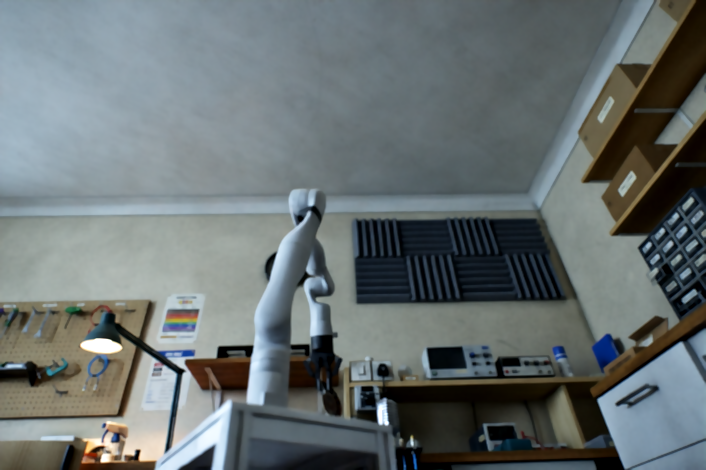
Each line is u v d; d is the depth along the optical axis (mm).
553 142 2520
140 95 2205
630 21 1954
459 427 2000
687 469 1042
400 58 2091
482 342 2269
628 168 1732
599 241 2237
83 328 2258
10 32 1938
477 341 2272
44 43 1981
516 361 1937
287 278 1125
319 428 755
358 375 1880
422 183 2757
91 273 2501
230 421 678
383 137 2461
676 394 1072
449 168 2663
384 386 1839
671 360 1086
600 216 2226
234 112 2301
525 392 1965
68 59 2044
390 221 2773
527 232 2702
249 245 2648
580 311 2395
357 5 1893
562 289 2431
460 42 2038
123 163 2552
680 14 1479
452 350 1976
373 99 2265
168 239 2667
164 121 2332
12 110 2250
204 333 2276
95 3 1853
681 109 1709
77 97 2203
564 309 2401
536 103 2315
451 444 1954
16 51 2006
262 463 997
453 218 2778
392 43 2032
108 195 2755
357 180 2719
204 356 2196
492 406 2063
